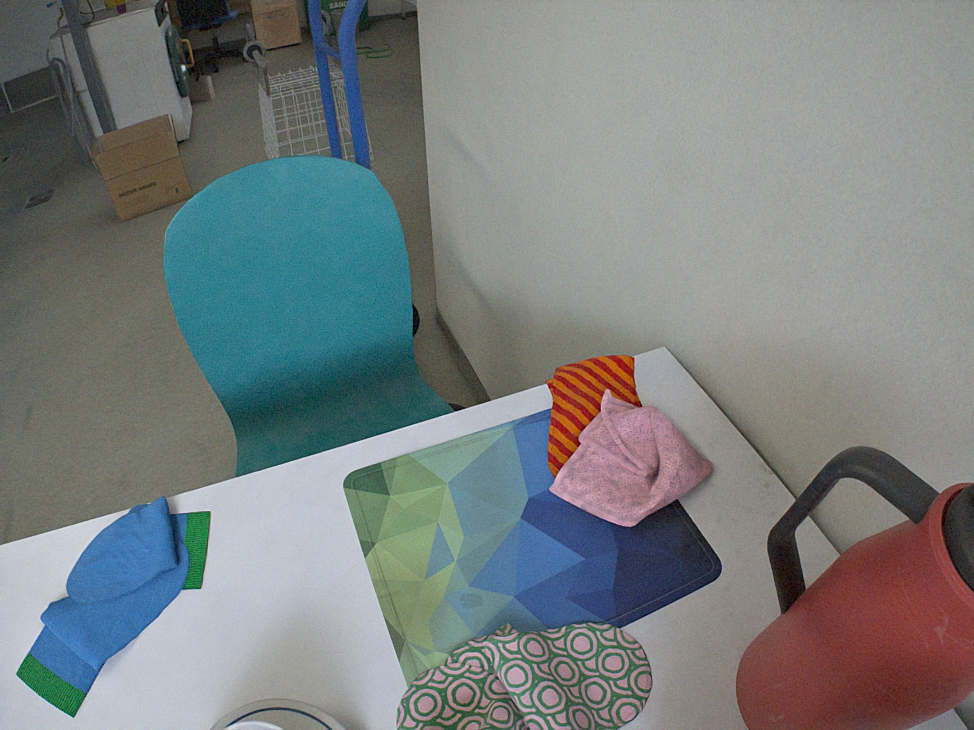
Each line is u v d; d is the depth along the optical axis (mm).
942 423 347
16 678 367
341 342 927
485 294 1303
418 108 3281
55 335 1837
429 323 1827
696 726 361
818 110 376
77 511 1314
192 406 1583
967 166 279
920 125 301
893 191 339
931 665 211
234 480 523
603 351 843
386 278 888
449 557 467
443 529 486
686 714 368
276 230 788
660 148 577
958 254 304
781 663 312
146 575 438
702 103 494
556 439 551
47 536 469
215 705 373
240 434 916
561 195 824
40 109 4222
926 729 331
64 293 2027
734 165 484
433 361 1703
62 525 1281
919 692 218
